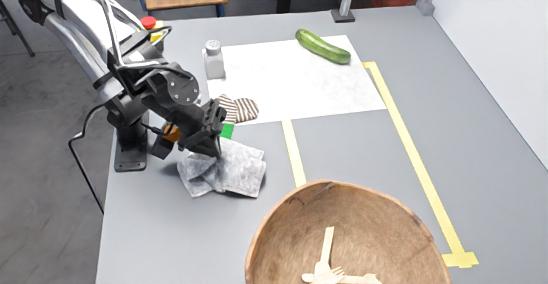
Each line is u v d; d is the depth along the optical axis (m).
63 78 2.235
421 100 0.979
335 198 0.722
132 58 0.663
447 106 0.964
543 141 0.843
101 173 1.810
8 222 1.662
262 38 1.155
